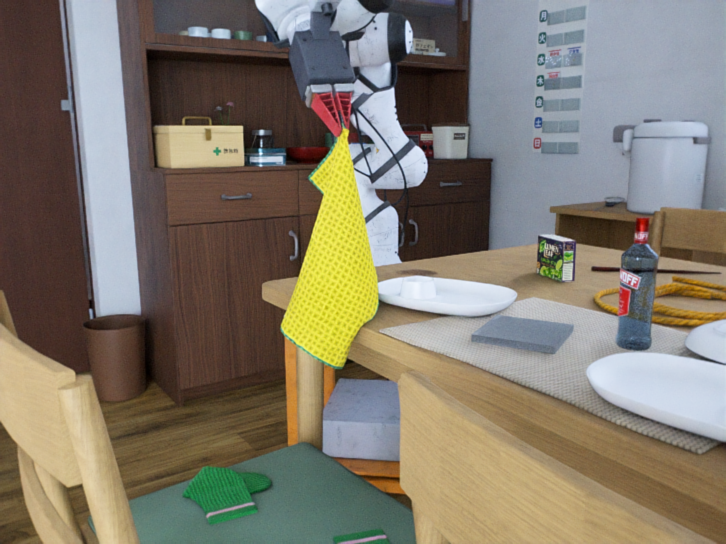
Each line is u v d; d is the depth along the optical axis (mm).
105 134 2458
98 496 508
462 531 416
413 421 468
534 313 927
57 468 512
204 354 2349
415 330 848
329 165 931
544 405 622
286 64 2728
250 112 2750
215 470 981
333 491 957
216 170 2251
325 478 996
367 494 954
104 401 2409
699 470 499
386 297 952
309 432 1168
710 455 518
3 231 2450
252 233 2373
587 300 1007
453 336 823
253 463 1048
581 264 1288
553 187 2755
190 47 2303
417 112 3233
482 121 3053
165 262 2278
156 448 2040
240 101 2718
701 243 1508
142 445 2061
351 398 1781
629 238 2458
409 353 794
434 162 2778
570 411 603
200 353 2340
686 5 2196
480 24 2989
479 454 390
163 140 2259
